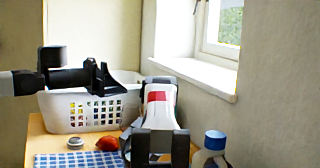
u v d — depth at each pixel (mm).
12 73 712
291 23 662
